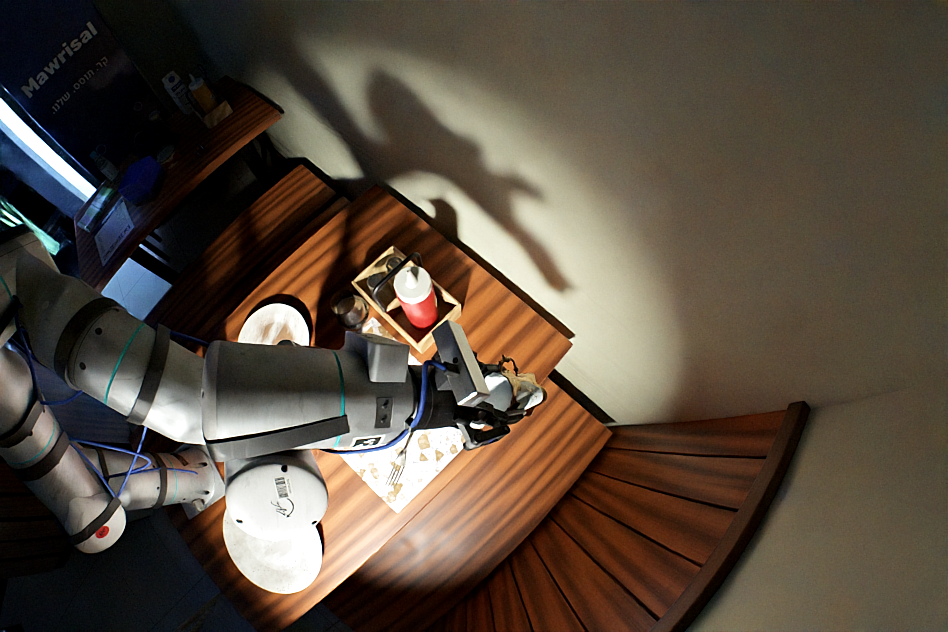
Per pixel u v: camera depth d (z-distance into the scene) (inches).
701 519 15.35
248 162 55.08
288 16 21.59
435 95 19.44
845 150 5.78
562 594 20.34
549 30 10.92
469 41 14.05
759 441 15.59
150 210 36.18
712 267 14.07
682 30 7.43
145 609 36.85
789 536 9.14
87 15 21.12
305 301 31.38
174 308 43.26
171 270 55.67
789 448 12.57
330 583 22.57
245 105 43.08
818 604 5.25
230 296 44.95
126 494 14.84
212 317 42.84
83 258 33.81
